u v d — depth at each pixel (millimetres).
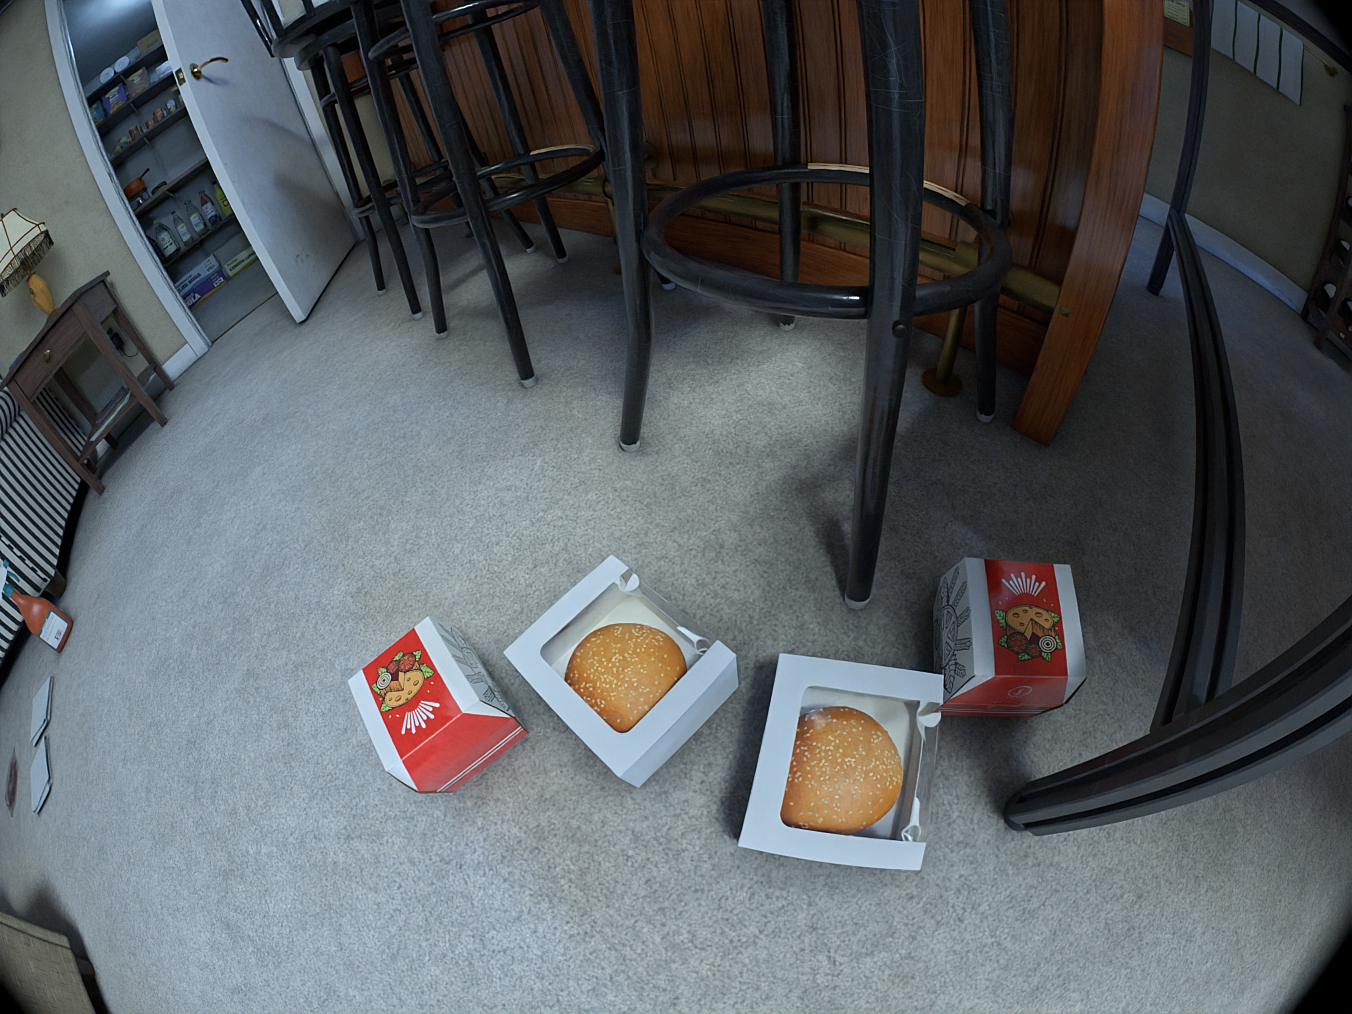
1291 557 298
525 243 1126
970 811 304
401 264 954
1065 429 527
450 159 531
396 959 278
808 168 483
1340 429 345
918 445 555
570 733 416
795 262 613
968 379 613
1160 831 219
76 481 955
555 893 322
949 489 508
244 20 769
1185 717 137
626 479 600
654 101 742
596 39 275
